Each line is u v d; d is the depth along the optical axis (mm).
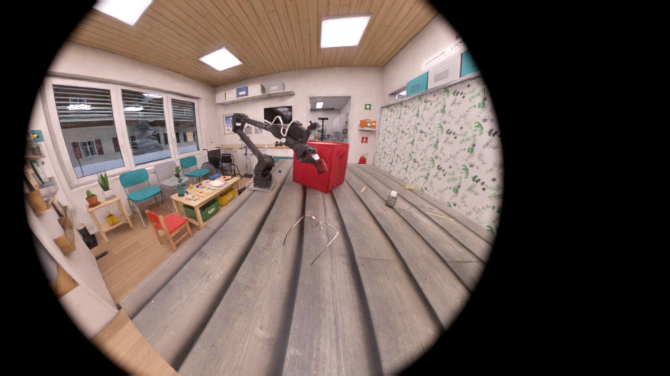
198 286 232
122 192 1579
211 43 1470
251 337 148
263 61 2109
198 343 132
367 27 1013
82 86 927
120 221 1275
